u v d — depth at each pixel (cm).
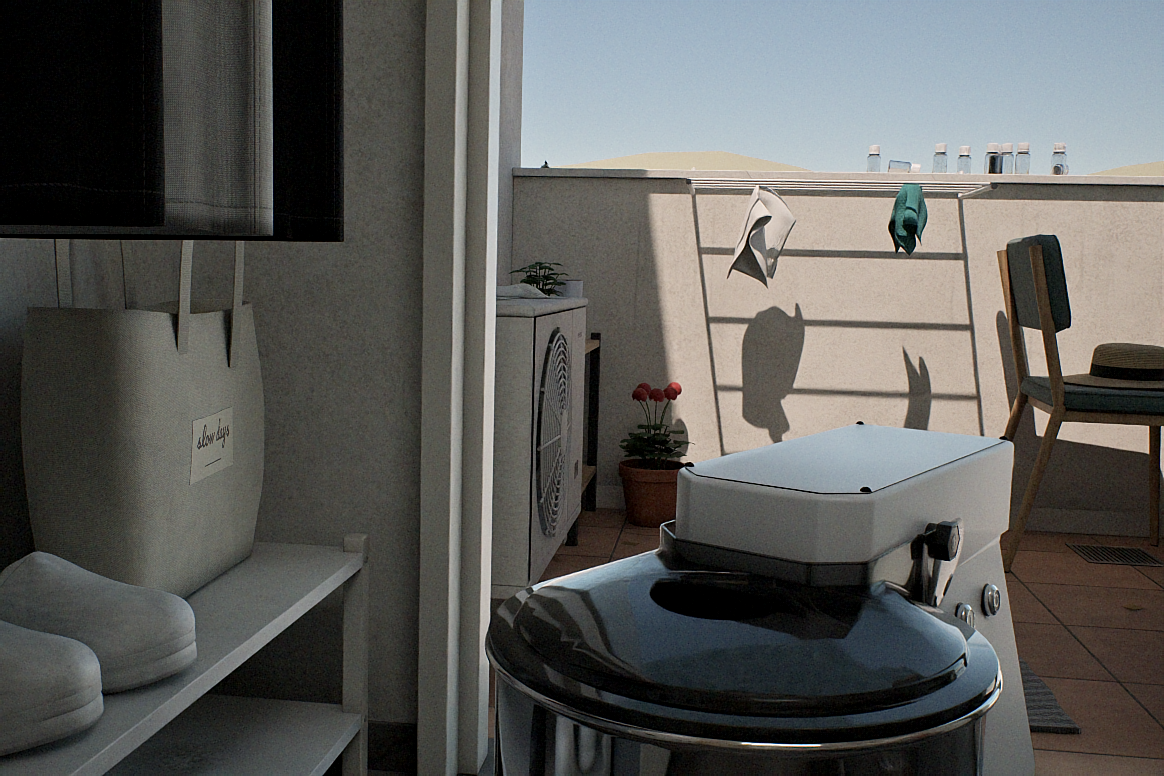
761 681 68.5
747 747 64.6
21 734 81.8
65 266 117.4
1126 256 310.0
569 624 77.9
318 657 157.5
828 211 319.4
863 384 323.0
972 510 101.5
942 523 90.6
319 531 155.6
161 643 95.7
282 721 143.9
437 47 139.7
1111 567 281.7
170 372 113.8
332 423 153.8
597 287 330.4
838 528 80.9
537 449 190.0
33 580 96.8
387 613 155.5
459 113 142.1
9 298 119.4
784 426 327.2
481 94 146.5
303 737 139.1
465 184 146.8
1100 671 205.2
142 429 109.6
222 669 104.4
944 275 316.9
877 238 318.4
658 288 328.1
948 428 321.0
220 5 64.9
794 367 325.1
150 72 52.4
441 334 143.3
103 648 94.3
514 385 182.5
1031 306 285.8
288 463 155.2
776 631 74.2
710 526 86.1
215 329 126.6
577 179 328.0
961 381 319.2
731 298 325.5
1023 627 230.3
